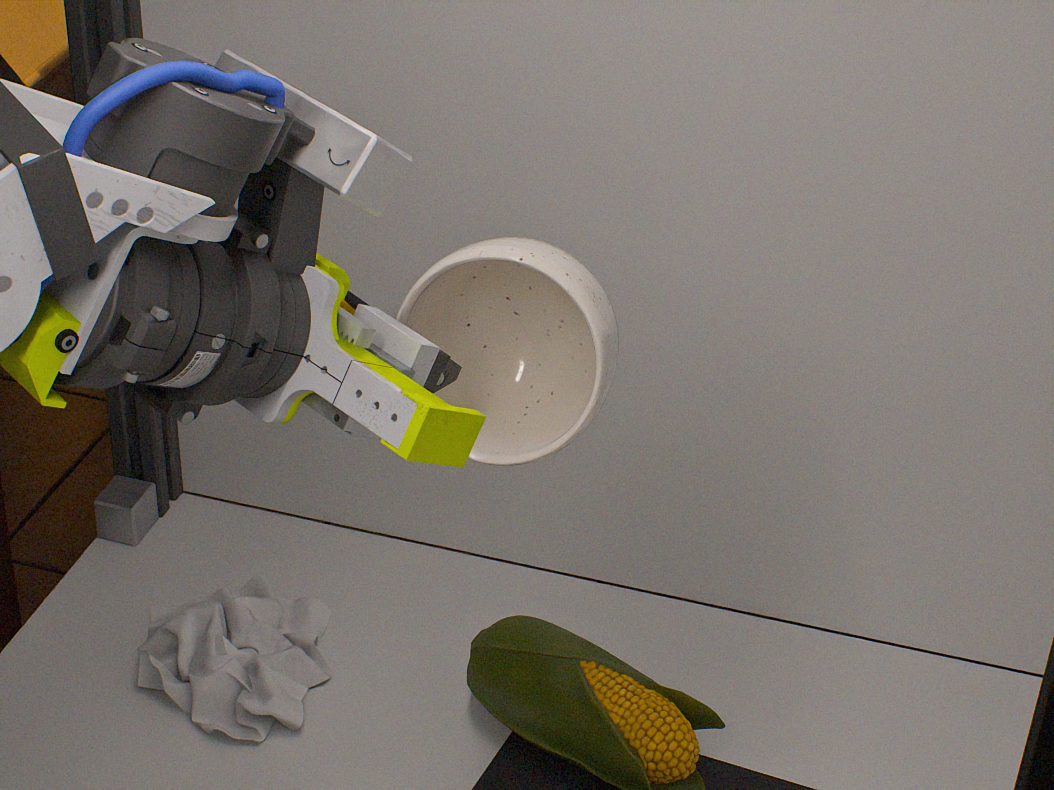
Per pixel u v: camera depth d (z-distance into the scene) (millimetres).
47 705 1277
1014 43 1116
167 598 1355
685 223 1227
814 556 1310
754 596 1339
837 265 1210
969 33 1121
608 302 966
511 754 1247
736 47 1165
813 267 1215
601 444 1319
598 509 1343
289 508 1420
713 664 1309
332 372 884
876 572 1302
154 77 791
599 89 1202
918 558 1288
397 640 1325
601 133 1215
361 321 903
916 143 1160
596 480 1333
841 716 1273
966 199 1167
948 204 1171
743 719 1271
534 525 1364
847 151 1175
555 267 941
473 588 1364
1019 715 1274
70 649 1316
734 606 1347
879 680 1298
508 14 1197
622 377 1290
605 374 946
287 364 890
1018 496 1246
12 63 3253
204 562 1383
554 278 937
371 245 1300
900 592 1304
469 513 1376
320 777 1232
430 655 1314
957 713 1275
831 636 1329
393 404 864
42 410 2793
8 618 1817
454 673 1301
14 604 1823
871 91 1153
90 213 788
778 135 1183
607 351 945
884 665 1309
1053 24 1105
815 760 1244
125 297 820
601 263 1257
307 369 892
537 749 1250
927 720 1271
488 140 1240
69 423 2770
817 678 1299
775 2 1146
